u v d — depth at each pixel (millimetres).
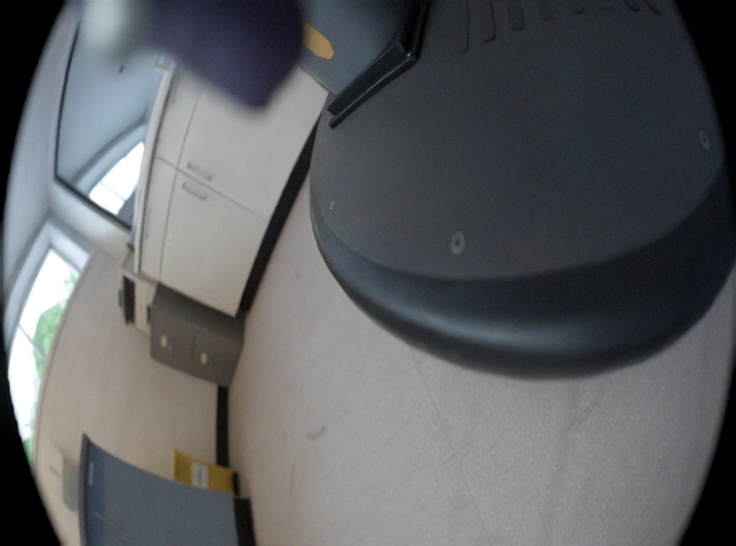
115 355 920
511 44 91
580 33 56
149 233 908
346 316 600
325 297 708
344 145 221
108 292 1047
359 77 199
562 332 58
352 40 168
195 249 1088
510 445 245
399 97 166
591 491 137
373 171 164
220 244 1142
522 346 69
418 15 171
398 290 117
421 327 105
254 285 1437
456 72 122
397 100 167
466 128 106
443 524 272
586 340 51
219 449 1264
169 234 974
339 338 600
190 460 882
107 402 714
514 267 74
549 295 62
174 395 1214
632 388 133
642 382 122
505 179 84
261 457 823
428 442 341
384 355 468
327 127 286
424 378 383
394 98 171
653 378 108
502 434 259
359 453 443
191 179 908
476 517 241
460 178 103
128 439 745
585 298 52
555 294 61
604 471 132
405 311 113
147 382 1075
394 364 442
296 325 822
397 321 118
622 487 101
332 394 563
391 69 176
